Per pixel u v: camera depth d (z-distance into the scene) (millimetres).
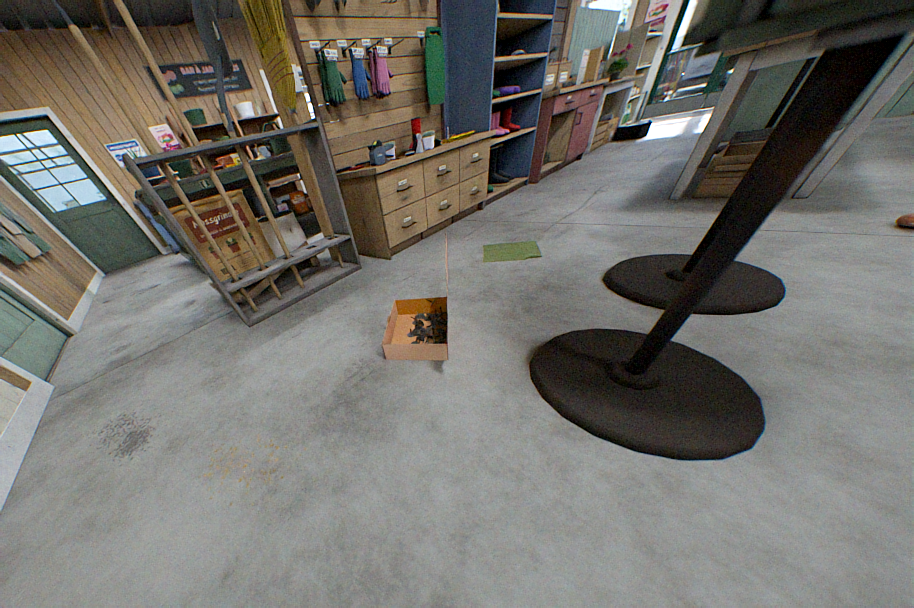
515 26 1916
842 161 1581
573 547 494
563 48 2810
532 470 615
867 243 964
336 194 1553
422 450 713
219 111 4102
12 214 2538
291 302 1641
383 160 1595
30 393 1303
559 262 1349
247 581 565
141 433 1015
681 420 599
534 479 599
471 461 662
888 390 577
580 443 638
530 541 515
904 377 590
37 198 3421
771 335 752
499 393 803
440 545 542
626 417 632
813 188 1290
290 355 1213
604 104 3817
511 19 1743
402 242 1967
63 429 1146
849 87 302
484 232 1931
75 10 2919
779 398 616
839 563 407
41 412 1279
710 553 448
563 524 524
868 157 1548
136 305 2407
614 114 3805
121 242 4122
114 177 3719
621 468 578
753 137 1795
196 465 838
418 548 546
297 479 726
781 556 427
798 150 348
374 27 1560
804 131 338
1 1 2585
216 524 677
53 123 3242
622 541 486
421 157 1626
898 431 517
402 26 1660
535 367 819
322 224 1955
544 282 1232
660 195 1768
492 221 2088
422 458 696
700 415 598
